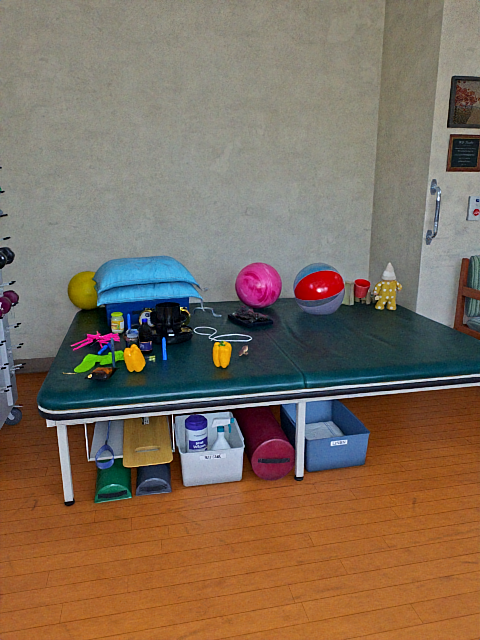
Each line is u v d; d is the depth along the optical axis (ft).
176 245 11.424
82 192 10.722
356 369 6.889
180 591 5.187
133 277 8.682
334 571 5.451
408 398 9.947
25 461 7.689
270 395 6.588
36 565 5.555
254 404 6.694
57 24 9.844
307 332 8.648
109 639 4.636
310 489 6.942
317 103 11.271
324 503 6.632
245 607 4.986
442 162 9.783
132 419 7.729
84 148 10.511
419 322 9.270
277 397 6.607
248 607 4.985
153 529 6.137
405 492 6.865
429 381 7.051
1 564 5.572
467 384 7.336
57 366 7.044
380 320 9.444
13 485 7.064
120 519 6.326
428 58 9.572
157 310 8.036
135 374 6.705
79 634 4.690
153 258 9.269
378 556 5.671
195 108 10.764
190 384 6.405
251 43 10.666
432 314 10.608
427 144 9.764
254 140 11.190
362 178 11.934
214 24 10.424
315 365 7.023
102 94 10.323
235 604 5.022
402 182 10.755
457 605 5.000
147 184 10.956
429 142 9.695
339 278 9.596
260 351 7.675
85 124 10.399
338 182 11.837
